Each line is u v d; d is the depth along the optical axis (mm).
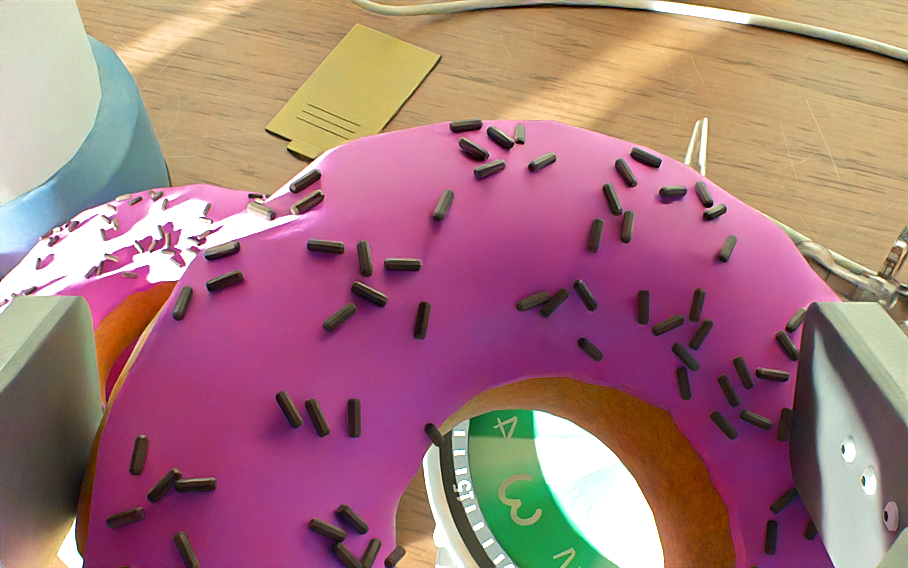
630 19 439
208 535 114
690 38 431
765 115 409
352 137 417
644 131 410
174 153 421
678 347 139
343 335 123
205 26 455
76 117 342
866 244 378
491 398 141
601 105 418
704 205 146
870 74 416
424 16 448
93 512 118
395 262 126
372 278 126
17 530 112
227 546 114
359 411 121
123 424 121
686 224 143
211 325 123
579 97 420
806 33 426
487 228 132
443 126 142
